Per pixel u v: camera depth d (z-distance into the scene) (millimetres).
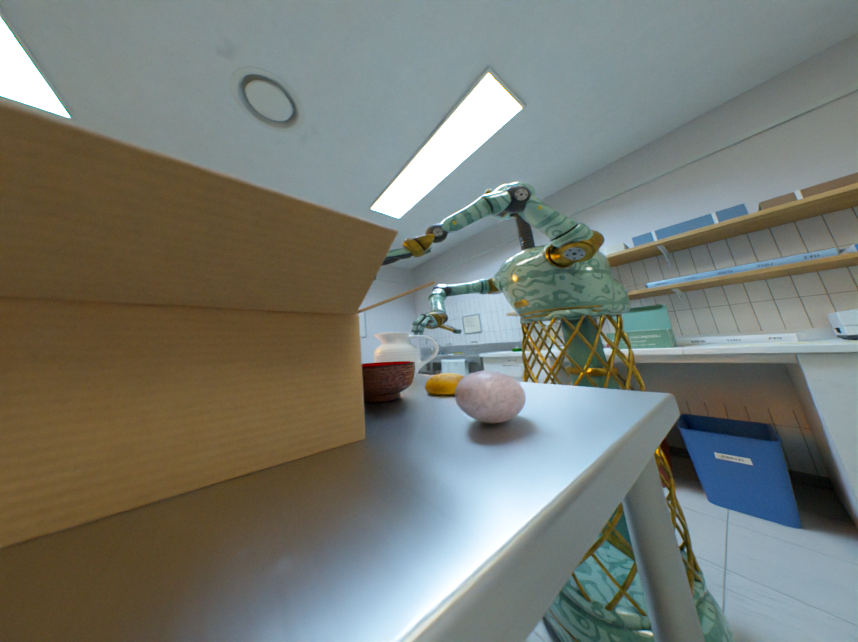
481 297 2616
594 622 504
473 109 1264
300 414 164
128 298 122
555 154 1619
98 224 97
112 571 79
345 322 199
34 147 77
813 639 547
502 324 2391
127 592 71
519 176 1812
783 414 1141
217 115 1238
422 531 89
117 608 67
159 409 125
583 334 740
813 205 995
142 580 75
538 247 686
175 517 105
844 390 727
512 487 113
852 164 1034
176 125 1278
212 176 99
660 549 243
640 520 254
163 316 133
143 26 898
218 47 970
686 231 1241
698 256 1375
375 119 1306
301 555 81
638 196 1597
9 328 103
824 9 957
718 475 982
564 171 1785
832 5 947
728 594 651
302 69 1060
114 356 119
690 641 227
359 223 141
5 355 101
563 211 1973
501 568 75
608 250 1504
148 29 907
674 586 236
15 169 79
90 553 87
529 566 81
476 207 548
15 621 65
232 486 128
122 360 121
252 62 1025
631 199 1626
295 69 1059
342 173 1683
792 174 1147
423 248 579
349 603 65
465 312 2795
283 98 1180
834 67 1075
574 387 351
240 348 151
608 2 903
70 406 108
